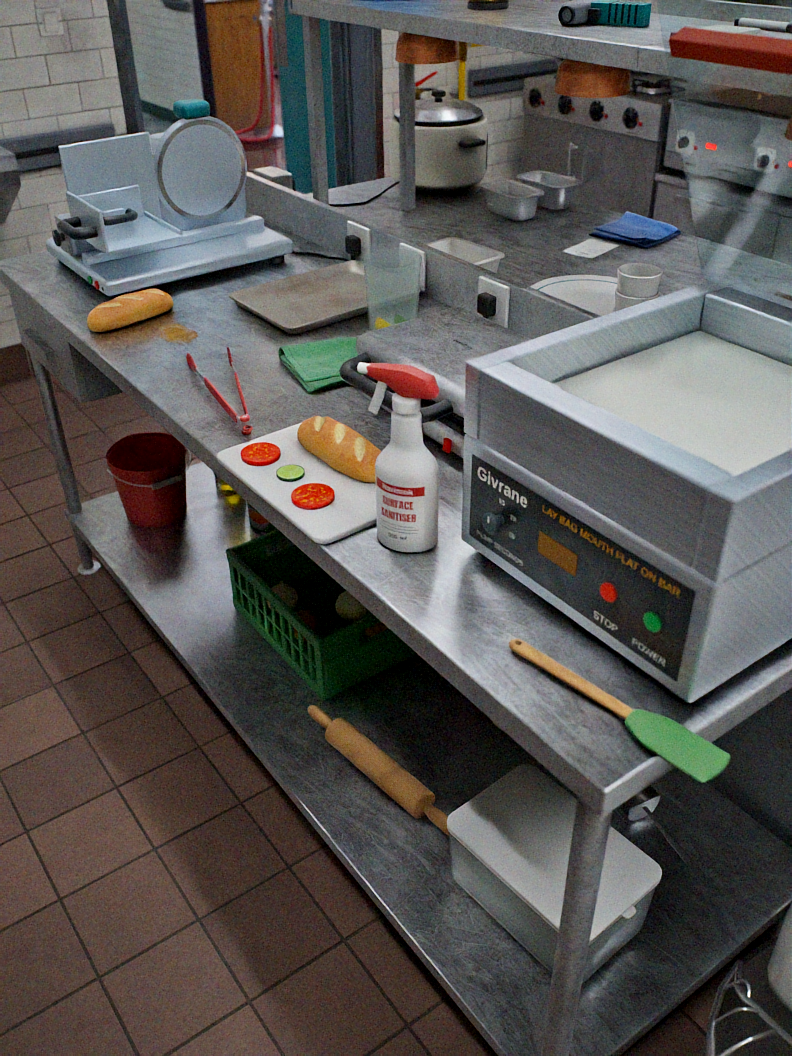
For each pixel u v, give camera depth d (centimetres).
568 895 110.9
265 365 175.3
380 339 154.3
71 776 212.2
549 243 230.2
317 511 132.9
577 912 111.2
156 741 220.4
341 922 181.4
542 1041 142.2
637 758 96.2
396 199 263.8
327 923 181.2
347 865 170.3
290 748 191.3
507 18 175.8
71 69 340.9
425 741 192.3
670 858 168.4
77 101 347.0
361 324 190.5
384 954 175.8
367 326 189.6
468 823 157.6
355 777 184.9
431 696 202.8
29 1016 167.1
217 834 198.7
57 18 330.4
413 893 163.5
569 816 158.4
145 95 811.0
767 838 171.4
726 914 159.0
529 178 259.9
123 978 172.7
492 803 160.9
